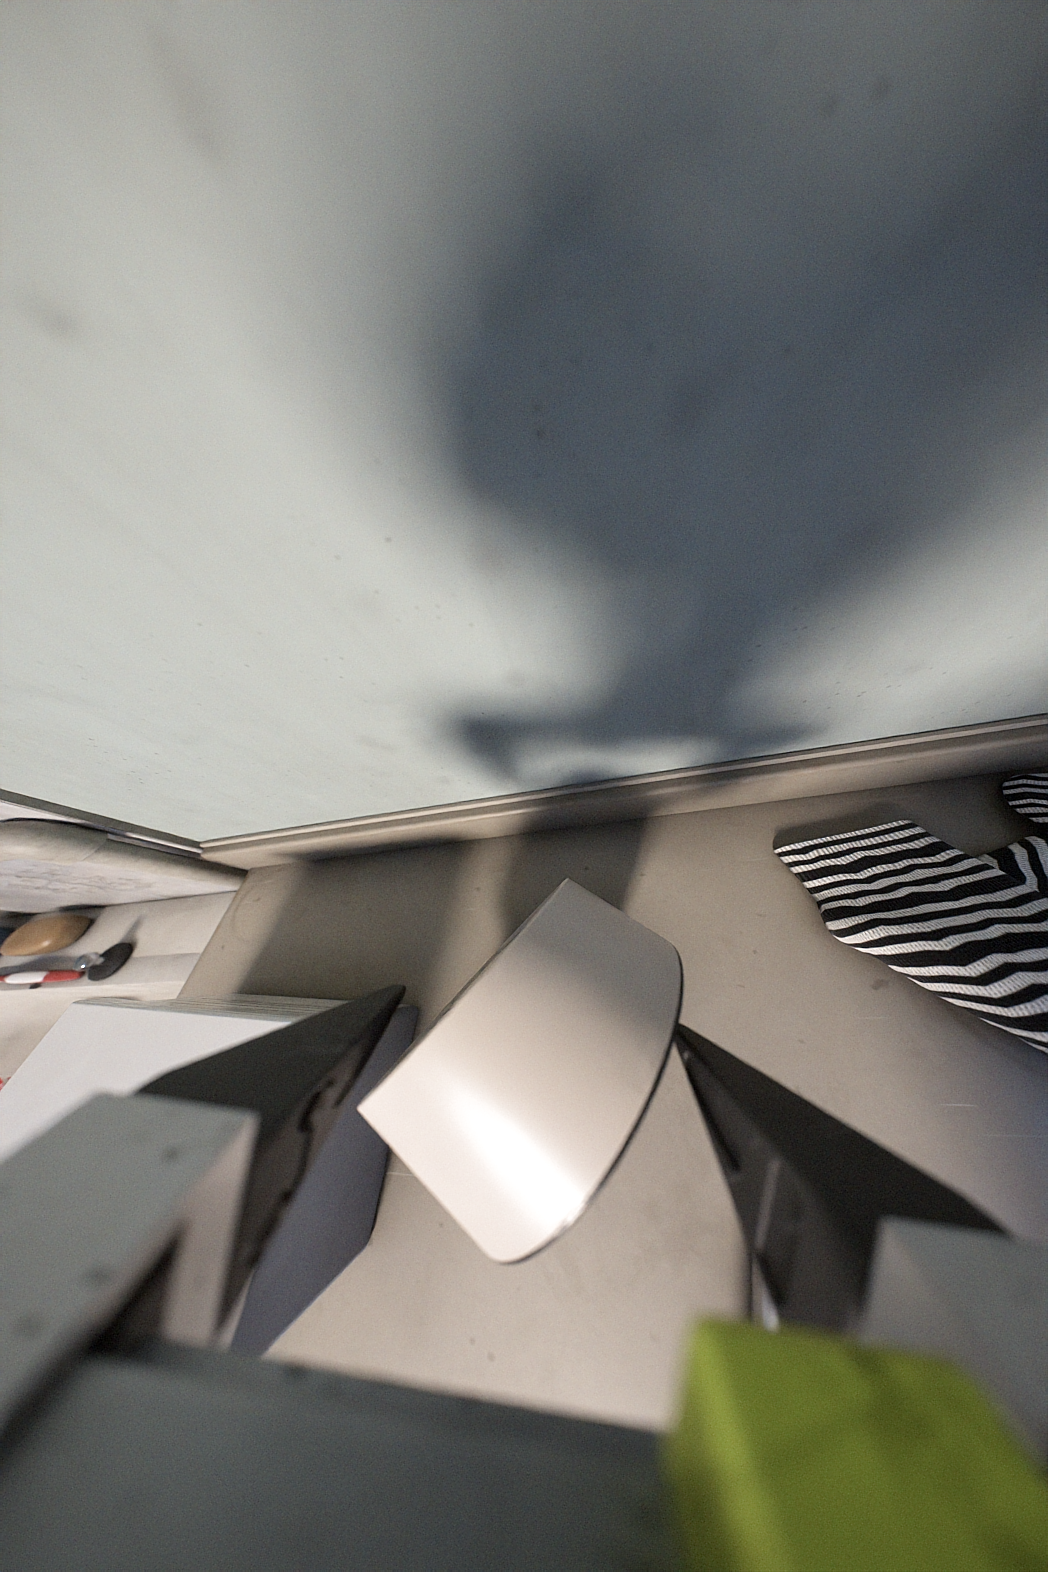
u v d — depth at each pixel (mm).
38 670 116
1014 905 136
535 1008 84
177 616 101
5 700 127
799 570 98
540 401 66
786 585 101
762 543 91
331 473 74
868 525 88
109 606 97
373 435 69
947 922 138
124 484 74
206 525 81
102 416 65
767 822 207
